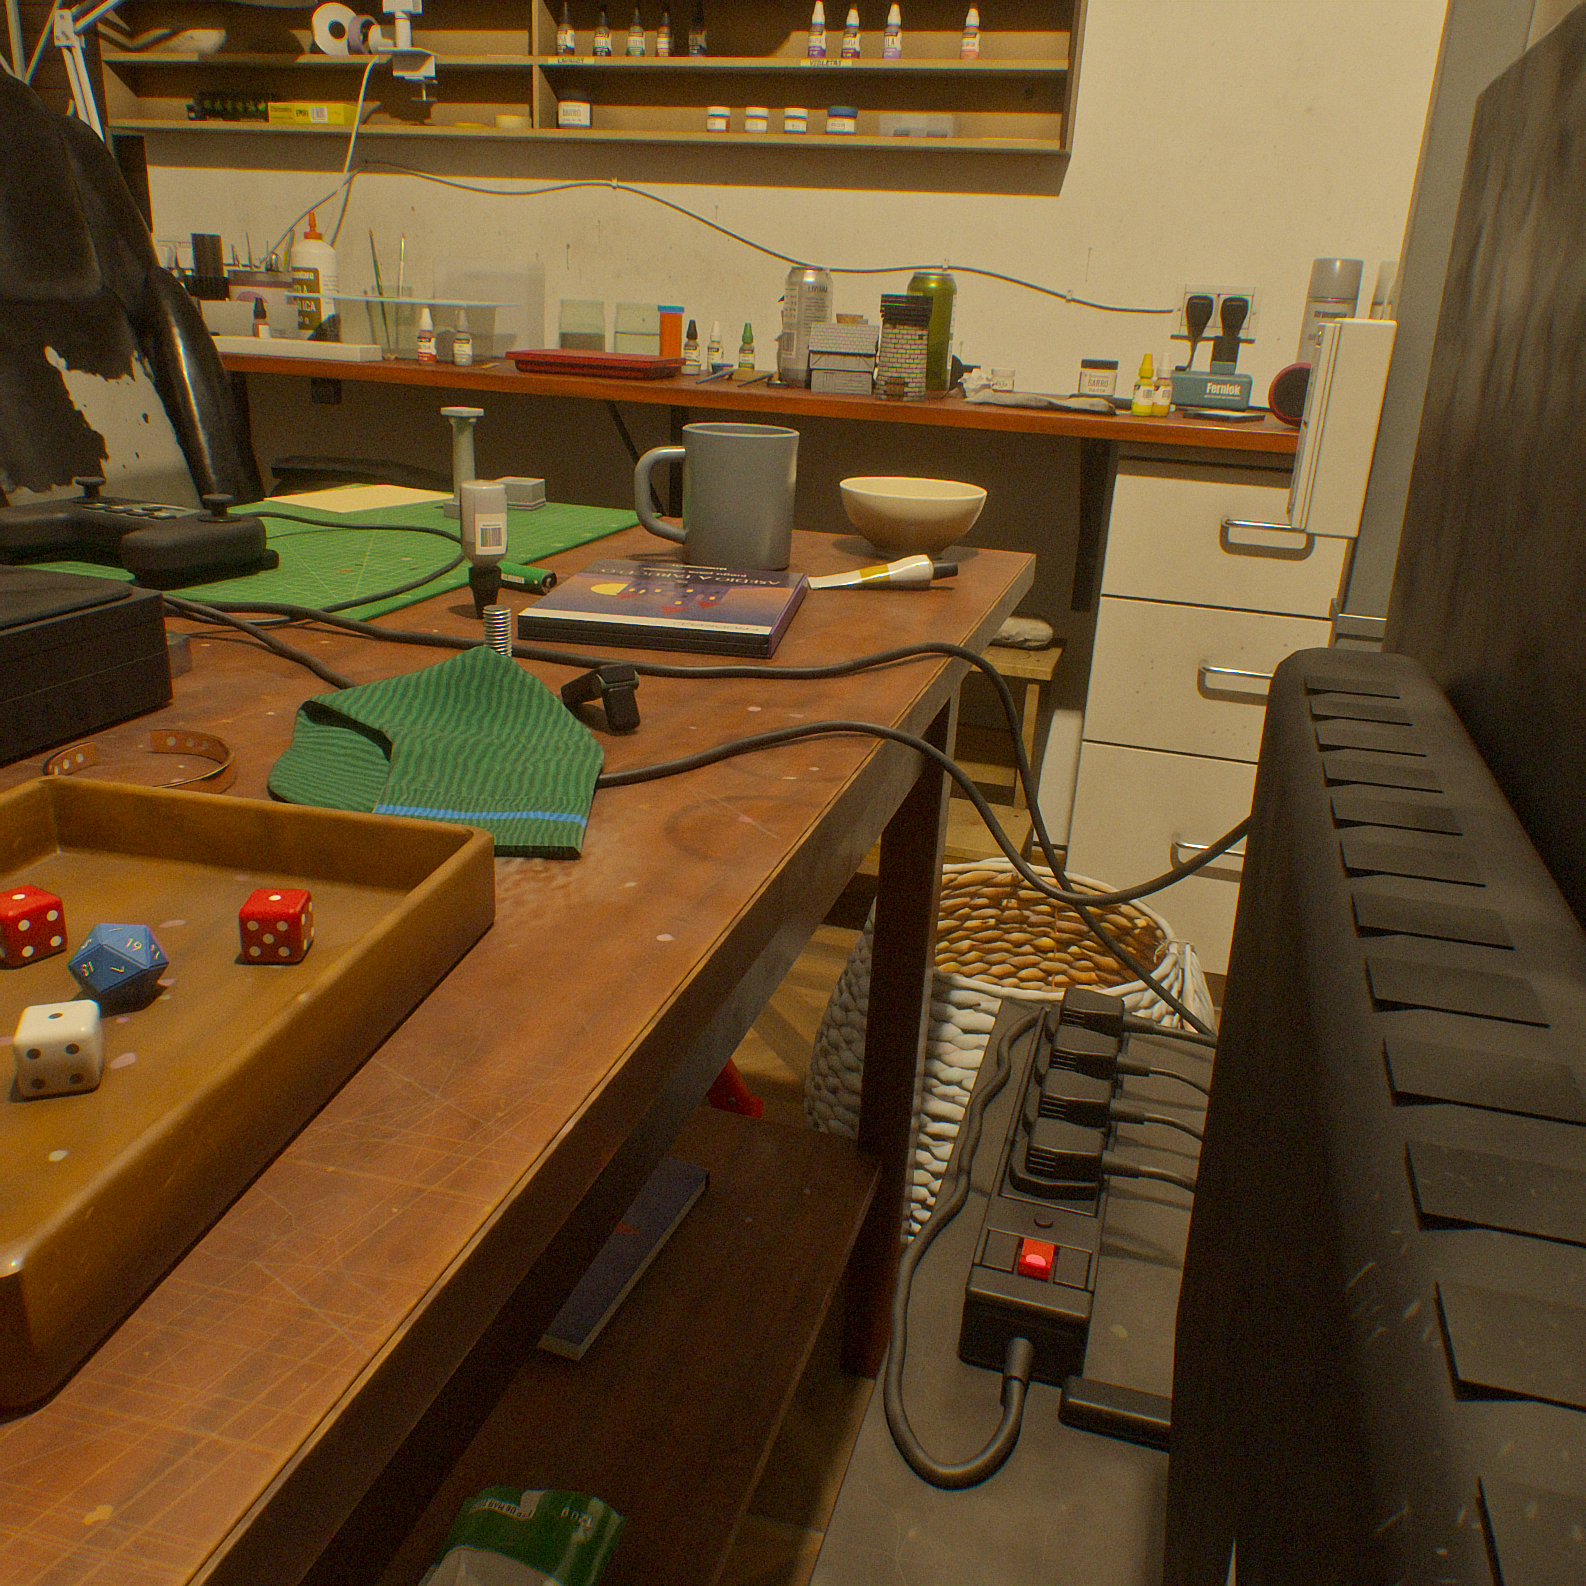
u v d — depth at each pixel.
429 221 2.260
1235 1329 0.264
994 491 2.127
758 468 0.903
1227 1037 0.392
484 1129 0.308
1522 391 0.332
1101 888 1.412
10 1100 0.299
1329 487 0.809
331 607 0.750
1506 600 0.321
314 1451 0.224
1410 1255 0.142
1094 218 1.967
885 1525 0.497
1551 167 0.331
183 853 0.417
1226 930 1.833
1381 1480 0.123
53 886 0.402
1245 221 1.913
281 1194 0.283
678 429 2.240
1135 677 1.765
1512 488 0.329
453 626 0.749
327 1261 0.265
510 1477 0.825
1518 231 0.360
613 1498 0.814
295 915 0.360
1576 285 0.293
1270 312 1.939
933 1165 1.208
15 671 0.506
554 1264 0.453
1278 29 1.831
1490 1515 0.108
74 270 1.667
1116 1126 0.682
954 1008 1.204
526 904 0.420
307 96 2.249
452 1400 0.392
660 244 2.160
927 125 1.989
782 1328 0.955
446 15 2.143
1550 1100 0.166
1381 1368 0.132
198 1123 0.262
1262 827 0.358
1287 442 1.588
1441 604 0.403
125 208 1.786
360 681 0.639
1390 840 0.249
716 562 0.925
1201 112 1.887
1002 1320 0.563
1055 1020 0.762
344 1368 0.239
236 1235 0.270
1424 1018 0.186
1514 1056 0.175
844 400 1.723
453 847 0.398
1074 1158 0.619
